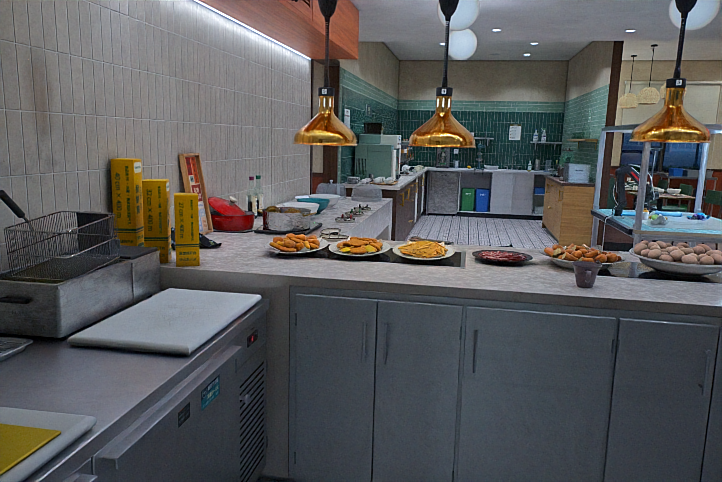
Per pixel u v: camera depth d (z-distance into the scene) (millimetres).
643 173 4217
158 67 2761
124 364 1596
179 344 1672
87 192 2298
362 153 7318
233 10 3276
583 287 2208
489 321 2145
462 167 11608
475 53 10372
